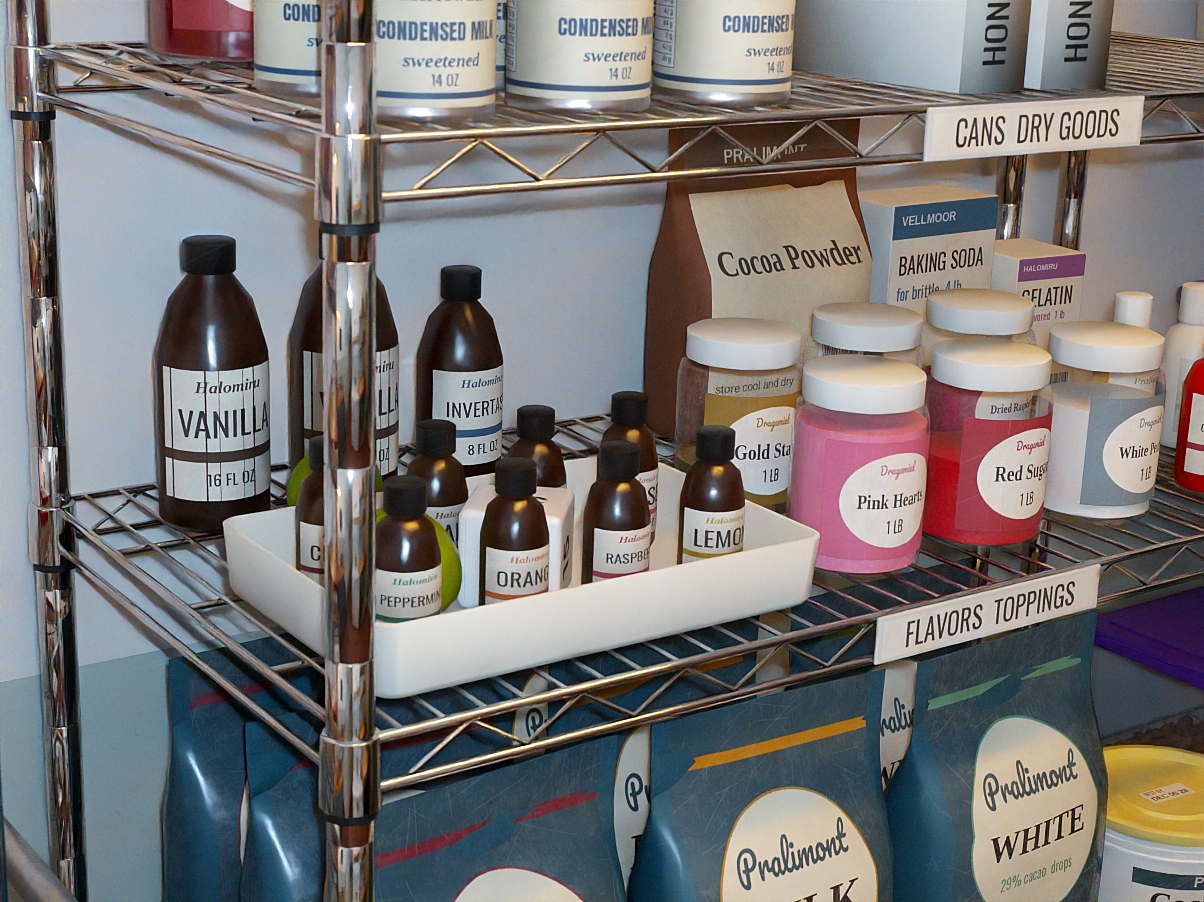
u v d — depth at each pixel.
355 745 0.996
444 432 1.172
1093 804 1.425
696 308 1.480
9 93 1.252
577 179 0.990
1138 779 1.588
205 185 1.390
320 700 1.371
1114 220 1.937
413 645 1.037
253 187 1.411
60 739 1.376
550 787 1.184
